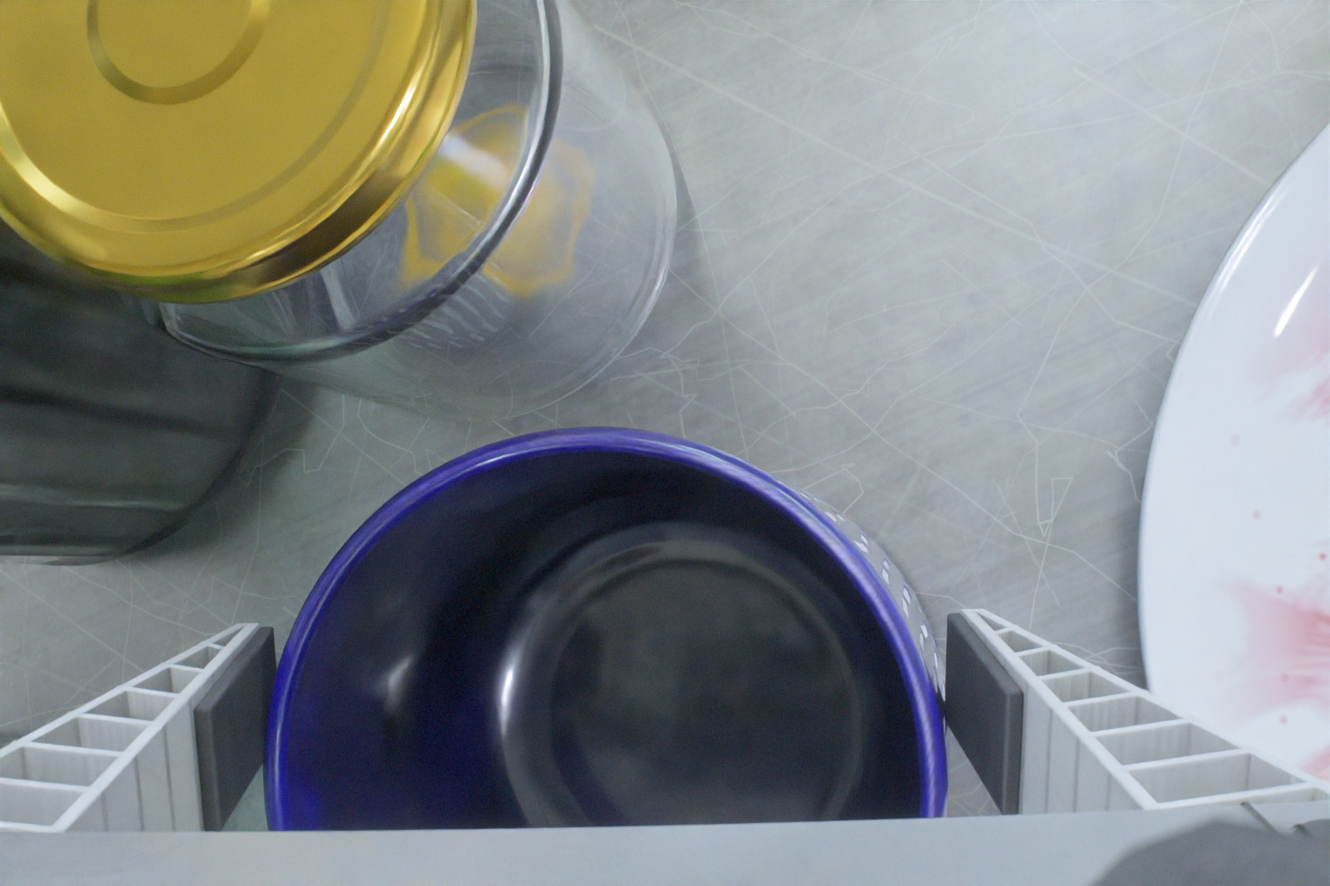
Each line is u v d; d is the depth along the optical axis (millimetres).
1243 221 242
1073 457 245
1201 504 224
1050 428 247
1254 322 224
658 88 267
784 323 258
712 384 260
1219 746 143
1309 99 241
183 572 280
